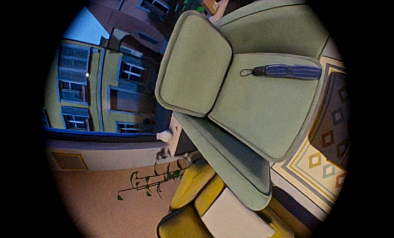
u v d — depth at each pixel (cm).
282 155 19.9
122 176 62.7
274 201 27.2
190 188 36.0
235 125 34.5
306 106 14.0
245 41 26.7
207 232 34.7
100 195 34.5
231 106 36.1
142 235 29.3
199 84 30.9
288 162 35.4
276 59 19.9
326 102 17.6
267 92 23.6
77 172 31.0
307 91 13.0
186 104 34.0
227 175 18.7
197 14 19.7
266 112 24.1
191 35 20.0
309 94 12.8
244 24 18.8
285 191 32.0
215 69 30.6
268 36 17.7
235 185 16.4
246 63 29.8
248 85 30.1
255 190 13.3
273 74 19.9
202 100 35.0
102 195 35.8
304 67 10.9
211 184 44.0
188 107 36.2
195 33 20.0
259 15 12.8
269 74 21.1
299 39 10.0
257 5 10.8
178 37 21.5
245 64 30.2
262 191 12.8
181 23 20.0
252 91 28.8
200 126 35.1
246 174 16.8
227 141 30.3
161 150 95.7
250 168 18.4
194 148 109.7
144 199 56.0
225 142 28.7
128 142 73.8
